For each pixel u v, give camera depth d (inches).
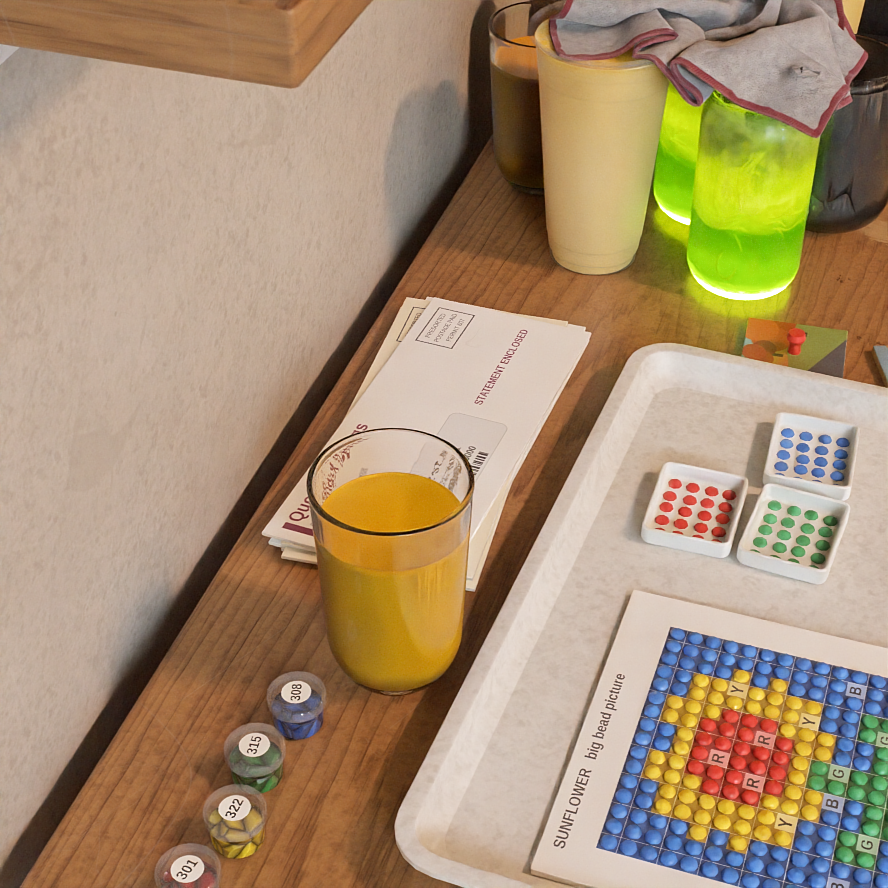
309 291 39.85
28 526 28.58
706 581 34.31
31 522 28.66
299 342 39.88
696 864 28.53
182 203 32.01
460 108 49.35
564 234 42.86
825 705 31.44
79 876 28.81
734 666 32.22
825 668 32.05
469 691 30.98
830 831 29.03
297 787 30.32
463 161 50.81
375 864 29.00
